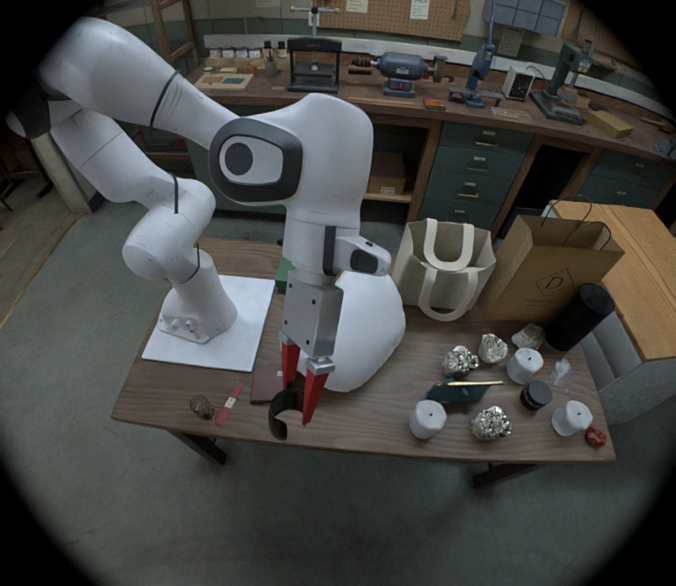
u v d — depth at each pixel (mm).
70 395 1519
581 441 771
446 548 1226
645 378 1033
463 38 1813
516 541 1237
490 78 1954
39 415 1439
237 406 799
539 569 1164
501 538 1246
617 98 1914
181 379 833
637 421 1552
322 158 327
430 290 861
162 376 835
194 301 797
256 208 2249
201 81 1720
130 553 1143
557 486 1370
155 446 1413
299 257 360
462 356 853
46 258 2065
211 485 1335
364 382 852
